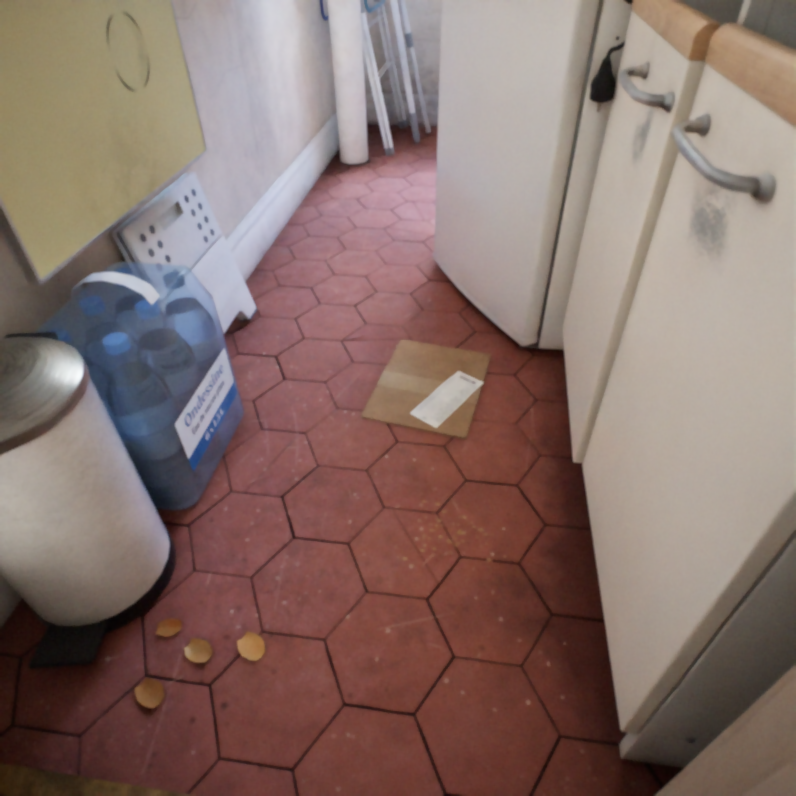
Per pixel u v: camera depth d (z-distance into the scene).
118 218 0.855
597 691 0.707
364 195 1.979
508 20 0.969
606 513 0.725
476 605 0.796
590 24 0.854
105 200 0.823
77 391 0.599
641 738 0.601
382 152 2.339
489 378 1.188
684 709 0.539
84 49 0.755
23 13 0.653
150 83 0.909
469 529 0.895
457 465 1.001
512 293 1.215
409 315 1.380
